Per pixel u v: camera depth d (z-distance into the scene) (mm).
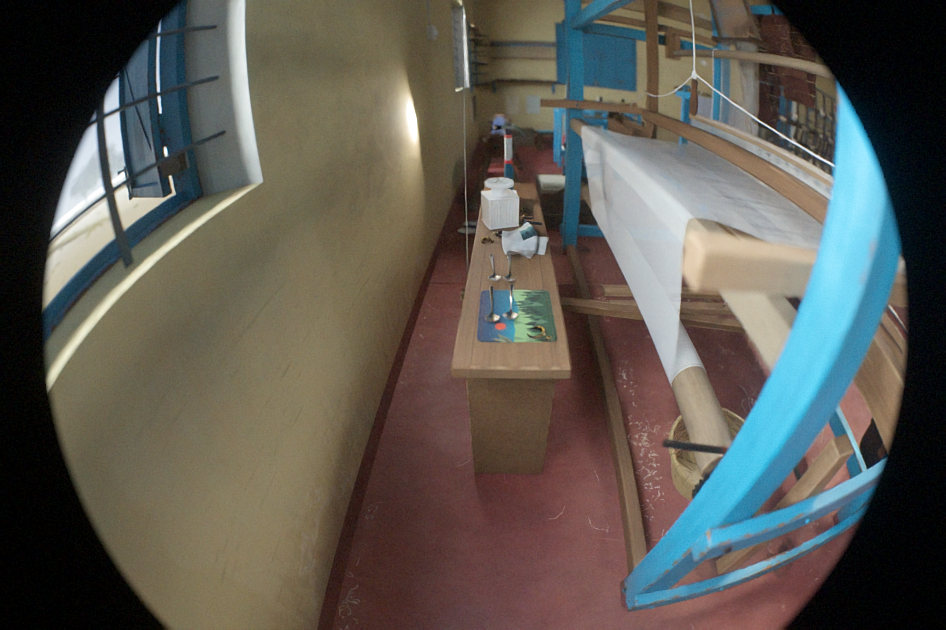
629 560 861
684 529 554
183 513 378
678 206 694
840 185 215
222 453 502
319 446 861
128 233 450
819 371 274
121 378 303
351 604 825
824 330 268
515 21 4474
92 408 244
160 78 429
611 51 4595
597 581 863
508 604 835
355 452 1089
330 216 920
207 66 460
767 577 706
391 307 1479
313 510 792
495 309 963
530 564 933
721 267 308
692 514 537
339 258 991
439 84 2249
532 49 4673
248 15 419
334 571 846
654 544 927
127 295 317
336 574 854
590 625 753
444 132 2525
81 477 197
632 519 936
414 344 1751
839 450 371
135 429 318
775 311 389
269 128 599
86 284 338
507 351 836
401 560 954
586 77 4921
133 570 230
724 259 303
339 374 1001
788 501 482
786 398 333
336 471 946
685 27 4037
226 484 498
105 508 224
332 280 954
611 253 2404
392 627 777
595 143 1357
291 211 729
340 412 998
